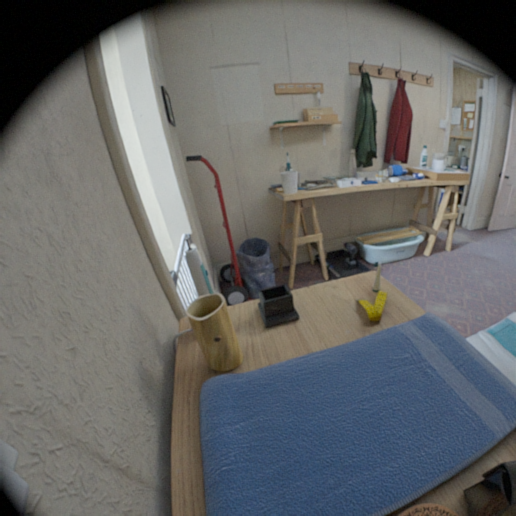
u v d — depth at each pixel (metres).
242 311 0.515
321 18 1.170
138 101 0.831
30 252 0.159
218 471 0.236
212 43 1.164
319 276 2.174
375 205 2.273
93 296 0.255
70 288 0.213
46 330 0.167
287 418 0.291
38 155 0.168
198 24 1.051
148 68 0.754
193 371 0.394
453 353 0.332
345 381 0.324
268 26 1.162
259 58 1.304
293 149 1.777
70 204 0.229
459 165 3.209
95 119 0.297
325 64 1.413
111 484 0.185
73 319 0.209
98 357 0.238
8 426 0.103
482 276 1.908
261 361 0.397
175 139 1.351
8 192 0.131
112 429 0.222
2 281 0.125
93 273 0.264
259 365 0.391
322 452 0.251
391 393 0.299
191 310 0.341
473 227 2.796
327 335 0.429
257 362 0.396
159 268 0.512
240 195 1.891
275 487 0.226
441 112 1.804
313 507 0.204
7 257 0.132
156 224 1.292
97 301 0.262
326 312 0.482
